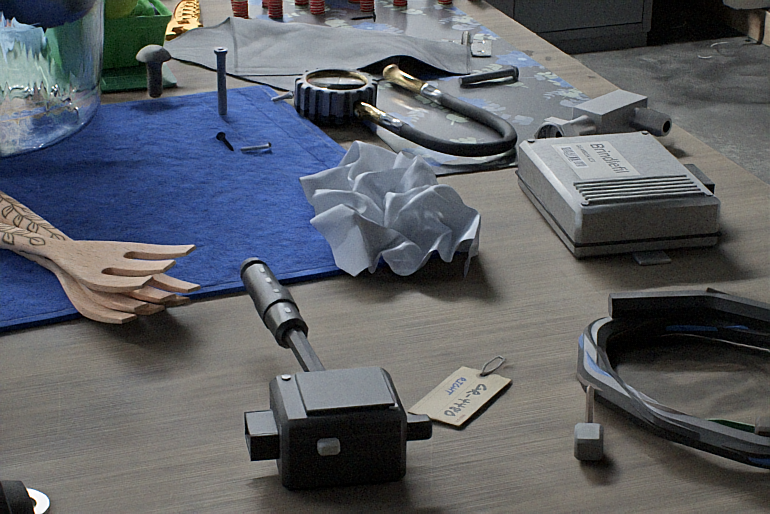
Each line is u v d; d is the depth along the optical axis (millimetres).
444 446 1049
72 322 1196
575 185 1321
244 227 1335
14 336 1176
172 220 1348
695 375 1135
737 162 3759
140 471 1020
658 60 4401
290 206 1374
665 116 1511
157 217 1353
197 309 1216
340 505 989
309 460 992
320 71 1589
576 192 1311
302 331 1107
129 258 1217
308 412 988
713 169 1469
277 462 1017
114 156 1469
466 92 1639
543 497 999
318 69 1590
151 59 1595
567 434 1064
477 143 1473
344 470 999
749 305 1155
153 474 1017
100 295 1190
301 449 989
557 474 1022
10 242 1256
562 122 1471
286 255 1290
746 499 999
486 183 1435
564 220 1313
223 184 1415
